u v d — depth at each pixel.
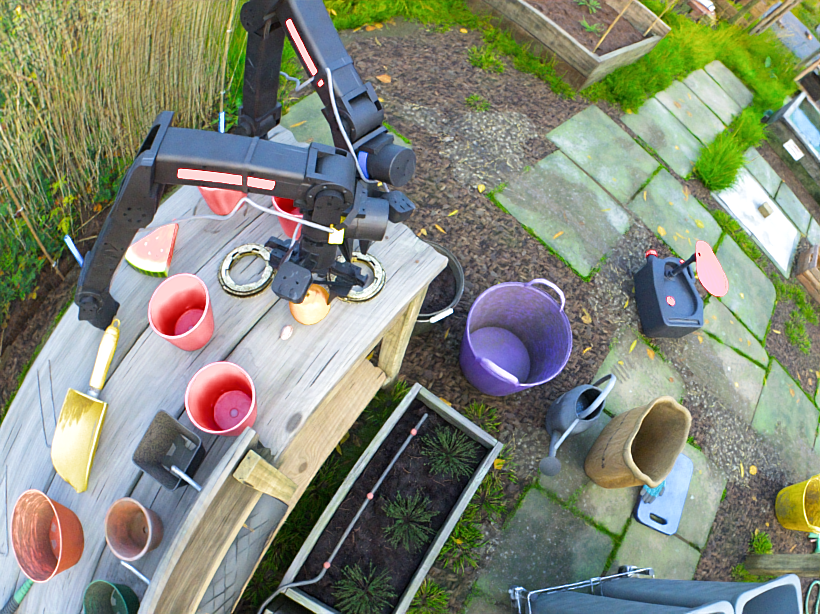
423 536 1.173
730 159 2.881
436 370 1.521
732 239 2.819
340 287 0.554
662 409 1.783
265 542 0.857
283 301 0.591
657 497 1.977
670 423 1.818
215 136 0.266
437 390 1.512
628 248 2.216
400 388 1.428
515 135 1.916
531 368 1.740
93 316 0.323
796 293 3.184
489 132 1.826
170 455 0.446
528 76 2.041
